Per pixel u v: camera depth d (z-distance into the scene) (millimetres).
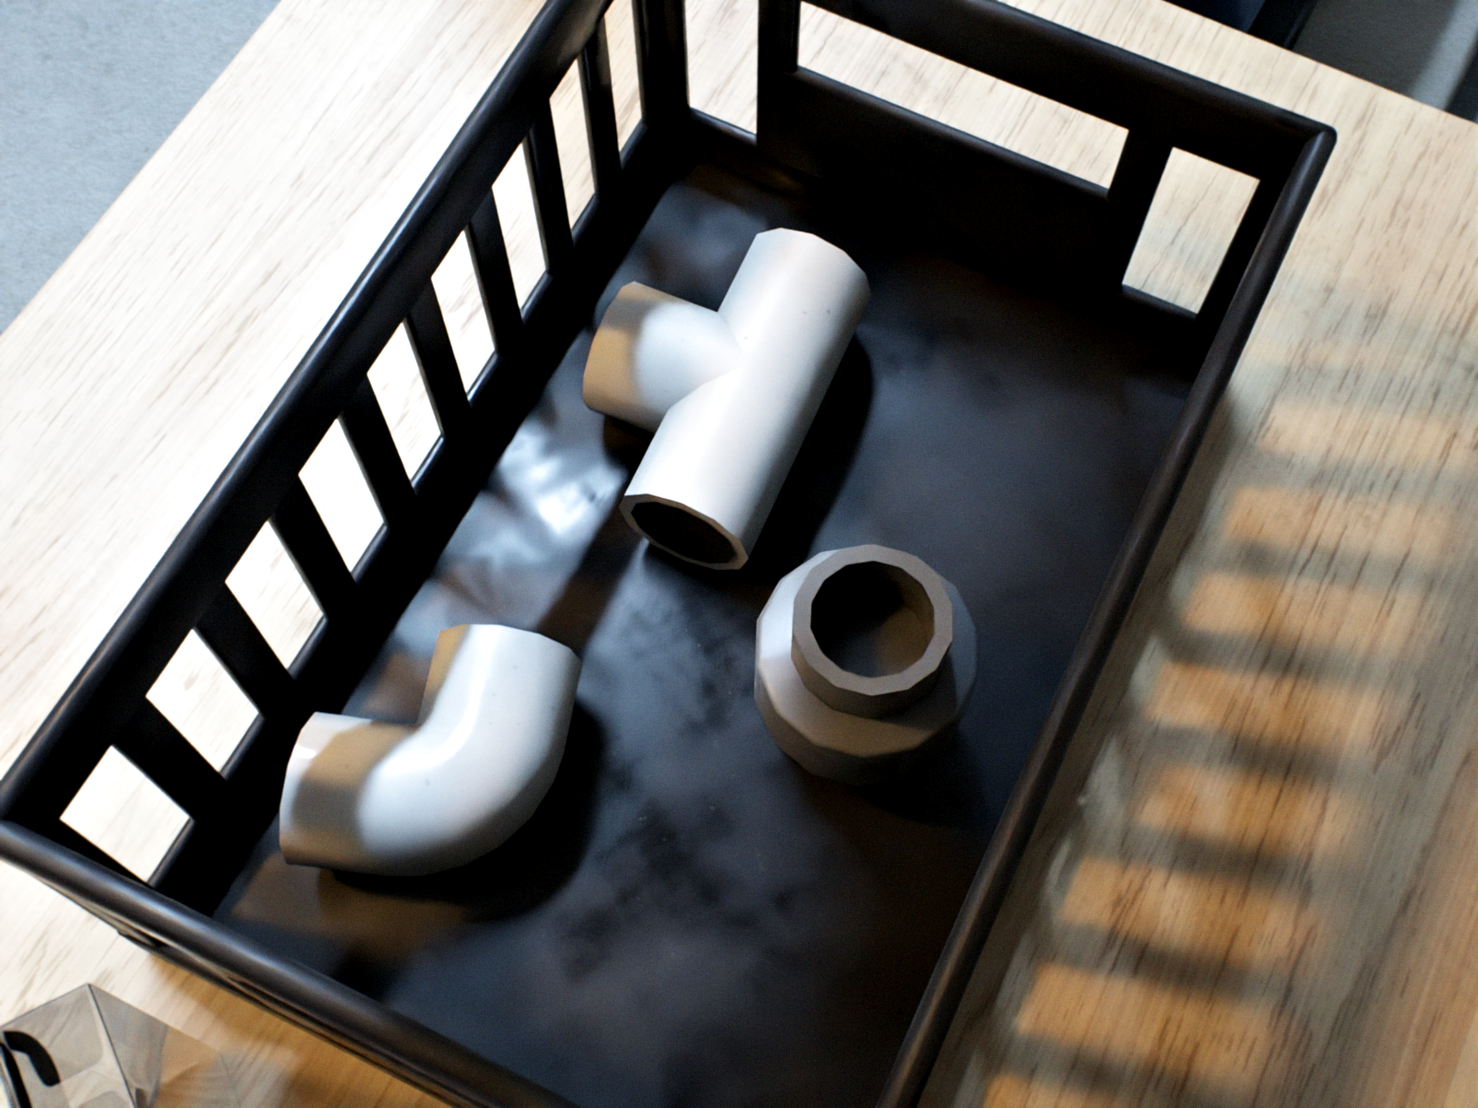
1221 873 488
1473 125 592
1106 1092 464
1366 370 554
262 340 551
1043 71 465
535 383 541
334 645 495
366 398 445
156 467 533
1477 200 580
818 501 526
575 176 578
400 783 447
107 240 565
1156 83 450
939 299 556
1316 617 519
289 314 555
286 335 552
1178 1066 467
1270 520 532
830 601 458
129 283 559
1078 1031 470
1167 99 453
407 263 429
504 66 447
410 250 428
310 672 487
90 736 384
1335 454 541
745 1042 462
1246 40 605
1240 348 418
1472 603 522
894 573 446
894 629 456
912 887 479
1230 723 505
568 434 534
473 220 460
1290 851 491
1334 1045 470
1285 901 485
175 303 556
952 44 472
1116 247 517
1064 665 506
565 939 472
